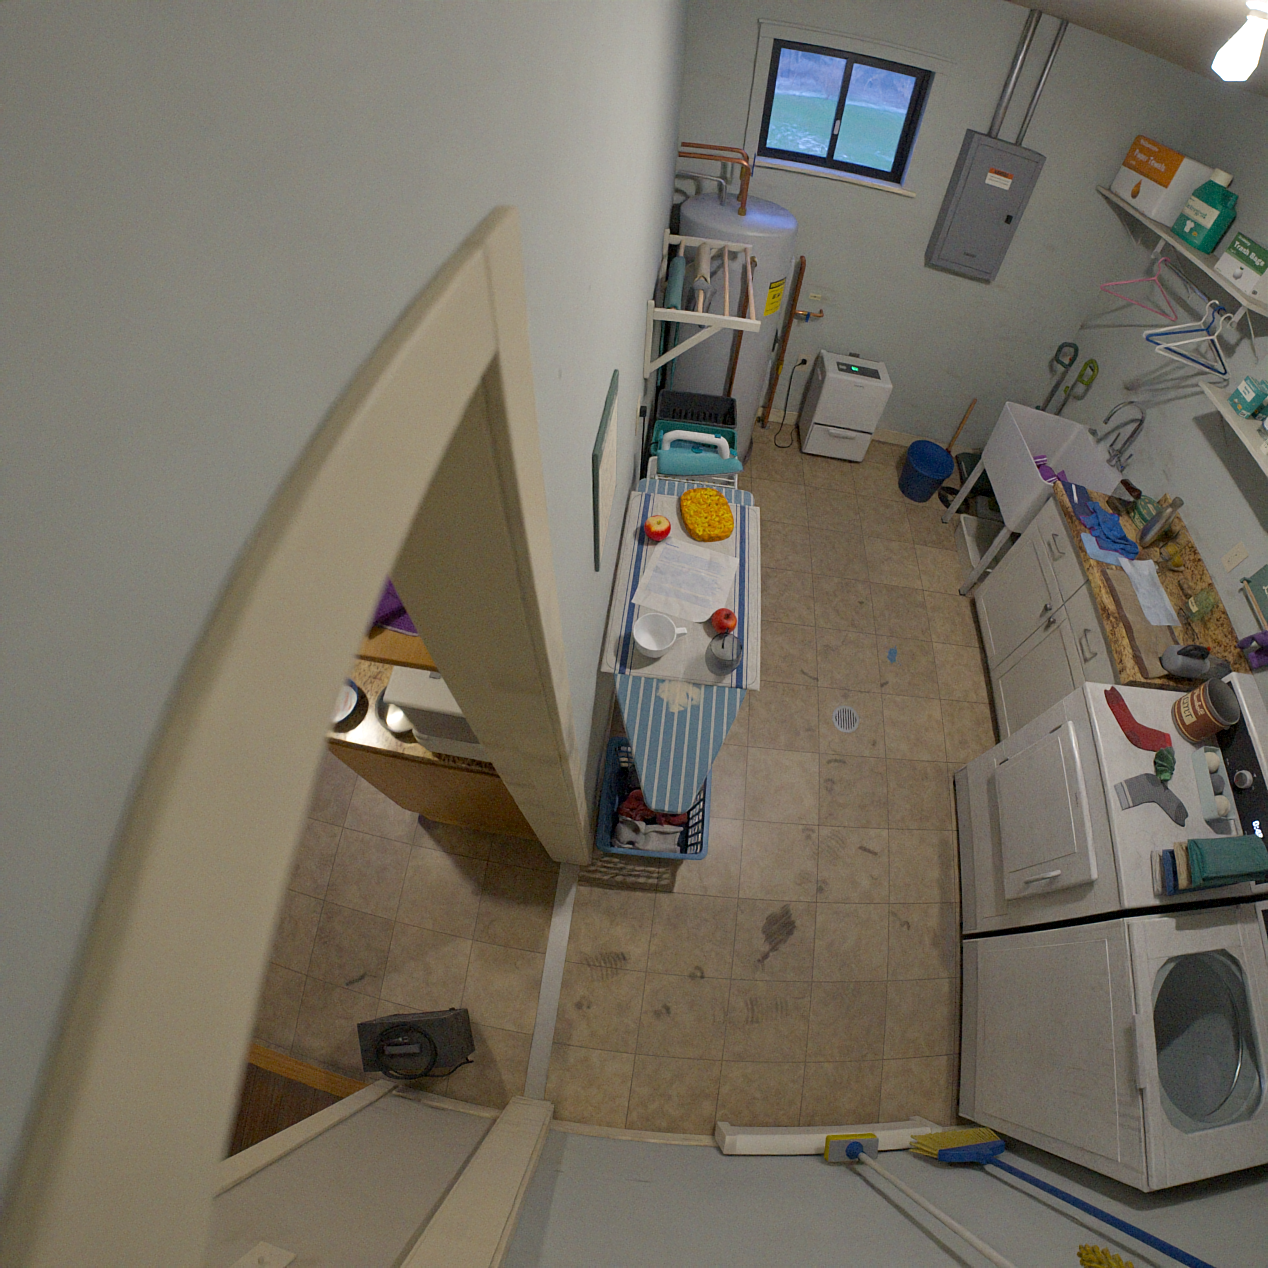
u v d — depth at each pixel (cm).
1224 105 123.1
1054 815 143.5
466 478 38.9
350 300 17.3
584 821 145.1
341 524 17.5
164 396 10.3
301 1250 56.7
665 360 172.6
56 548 8.1
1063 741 146.8
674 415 288.5
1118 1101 87.6
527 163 31.7
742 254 202.1
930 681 245.1
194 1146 9.5
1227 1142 71.8
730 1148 132.4
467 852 201.7
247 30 8.6
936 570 279.9
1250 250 112.2
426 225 21.2
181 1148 9.0
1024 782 162.8
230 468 13.3
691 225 202.7
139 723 10.8
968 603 269.4
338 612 18.1
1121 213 180.4
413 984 173.6
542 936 186.6
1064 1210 78.5
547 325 46.1
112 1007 8.0
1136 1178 74.2
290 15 9.6
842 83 174.9
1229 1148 71.0
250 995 12.9
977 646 255.7
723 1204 99.0
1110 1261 51.2
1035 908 144.4
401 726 134.2
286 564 14.7
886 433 327.6
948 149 183.6
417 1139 114.2
